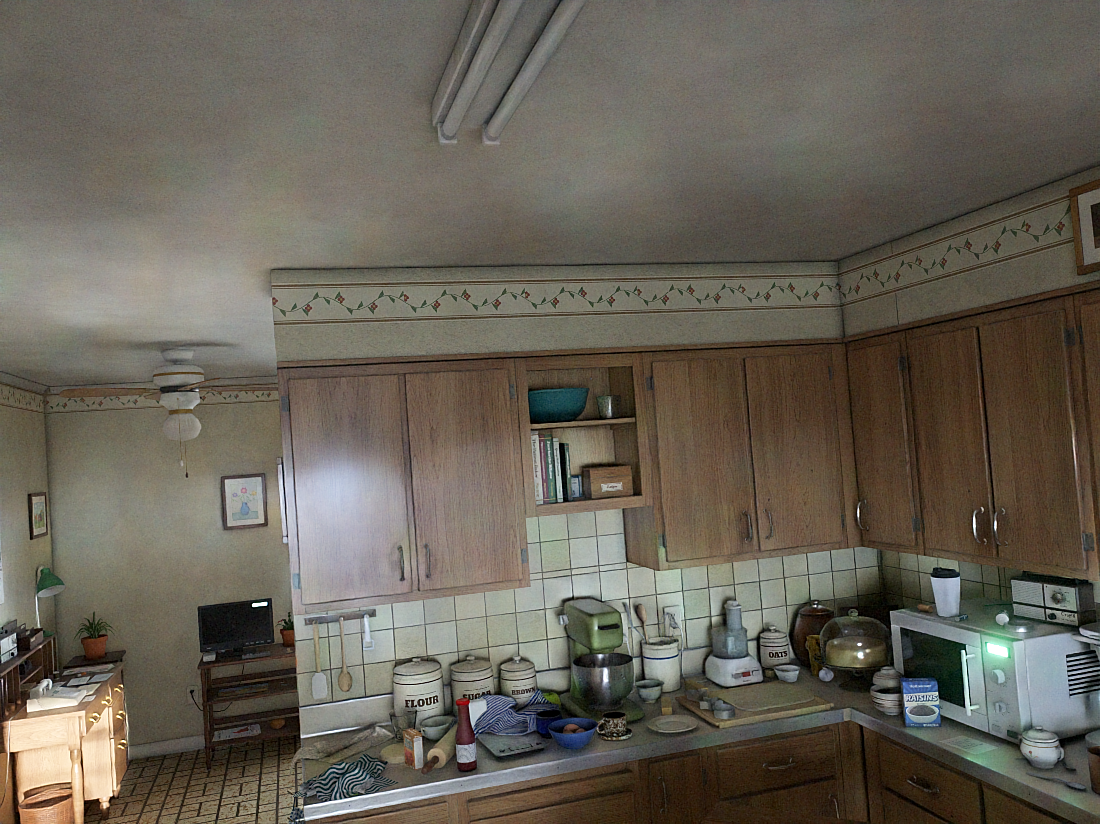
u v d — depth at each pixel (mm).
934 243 2809
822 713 2850
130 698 5758
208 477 5959
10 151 1605
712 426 3139
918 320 2891
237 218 2148
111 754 4786
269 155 1725
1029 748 2292
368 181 1934
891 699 2750
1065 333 2375
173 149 1655
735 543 3141
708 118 1700
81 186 1827
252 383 6068
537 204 2221
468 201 2148
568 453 3055
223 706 5912
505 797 2561
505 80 1356
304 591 2724
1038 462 2484
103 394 4259
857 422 3259
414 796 2478
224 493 5963
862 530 3296
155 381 4360
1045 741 2273
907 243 2929
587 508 3010
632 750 2664
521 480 2951
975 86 1635
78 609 5699
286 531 2772
